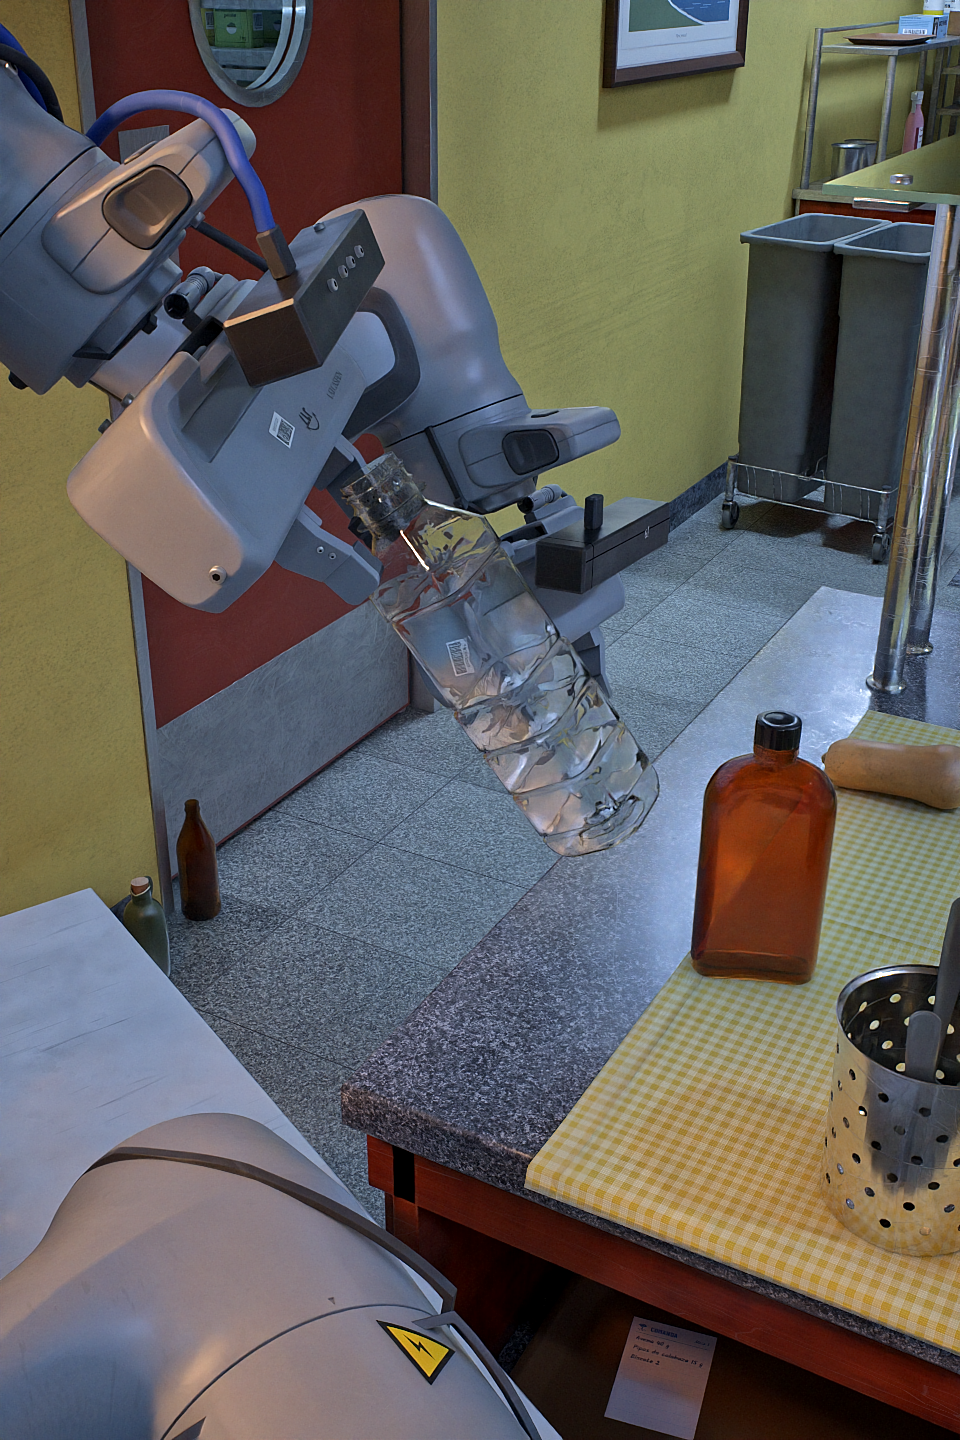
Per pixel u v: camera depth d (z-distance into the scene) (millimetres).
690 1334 1335
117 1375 413
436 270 839
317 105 2723
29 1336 399
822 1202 938
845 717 1533
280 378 545
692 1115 1008
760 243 4227
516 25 3158
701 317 4467
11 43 574
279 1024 2514
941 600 4164
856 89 5271
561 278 3608
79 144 569
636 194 3871
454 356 845
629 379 4104
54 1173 1013
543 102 3334
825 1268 888
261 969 2648
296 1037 2484
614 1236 1008
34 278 557
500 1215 1056
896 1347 885
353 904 2830
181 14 2367
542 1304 1382
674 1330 1339
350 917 2792
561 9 3309
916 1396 933
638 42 3660
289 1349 417
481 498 864
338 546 609
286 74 2621
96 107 2257
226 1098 1080
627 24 3586
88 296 561
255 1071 2408
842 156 4883
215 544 542
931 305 1411
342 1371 410
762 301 4314
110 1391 412
